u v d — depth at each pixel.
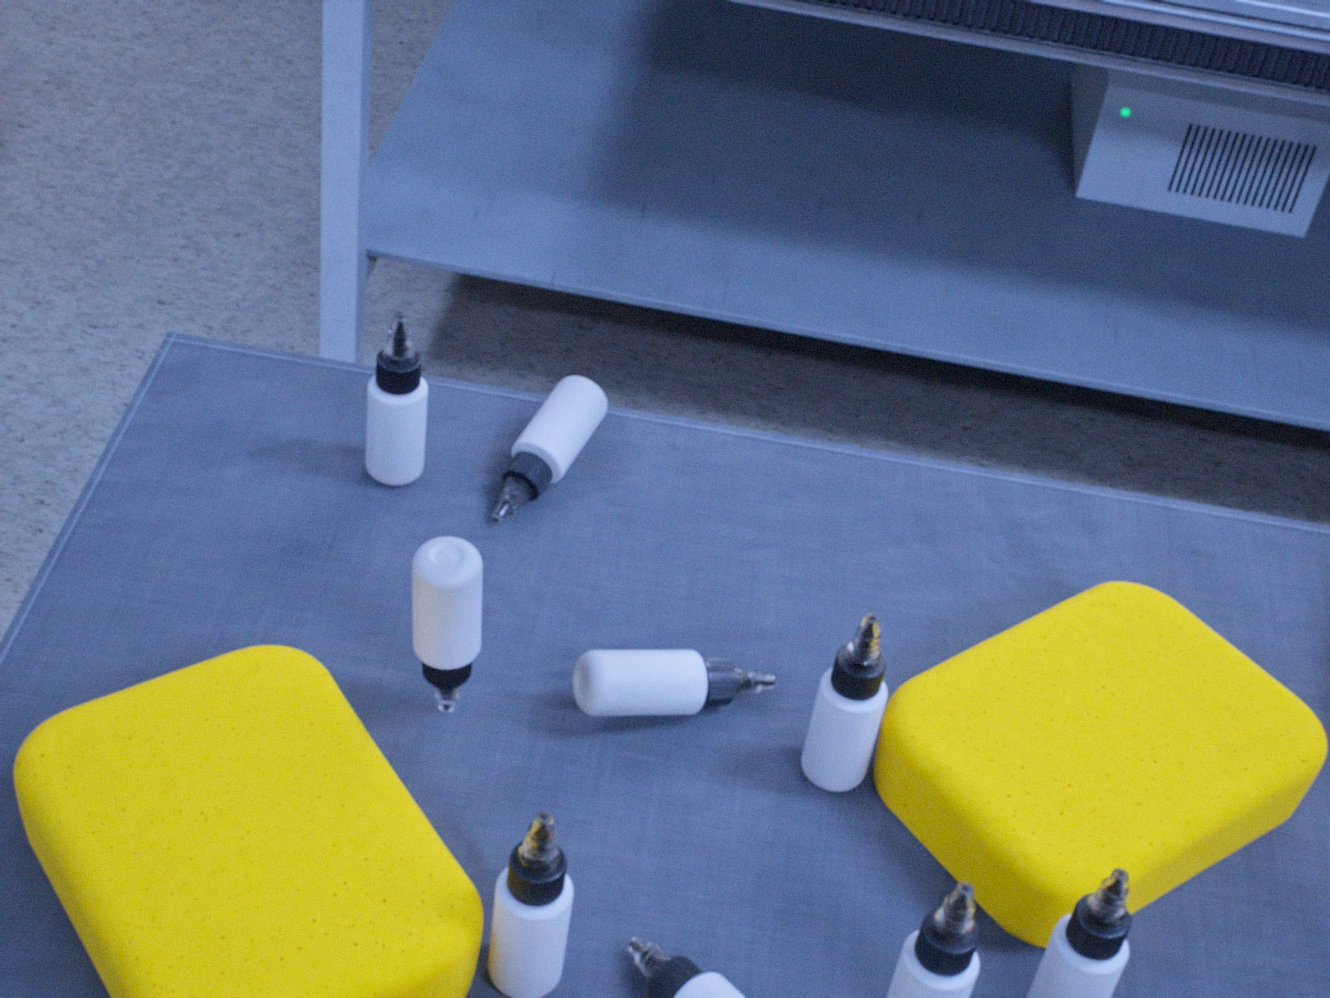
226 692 0.838
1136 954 0.850
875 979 0.823
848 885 0.860
